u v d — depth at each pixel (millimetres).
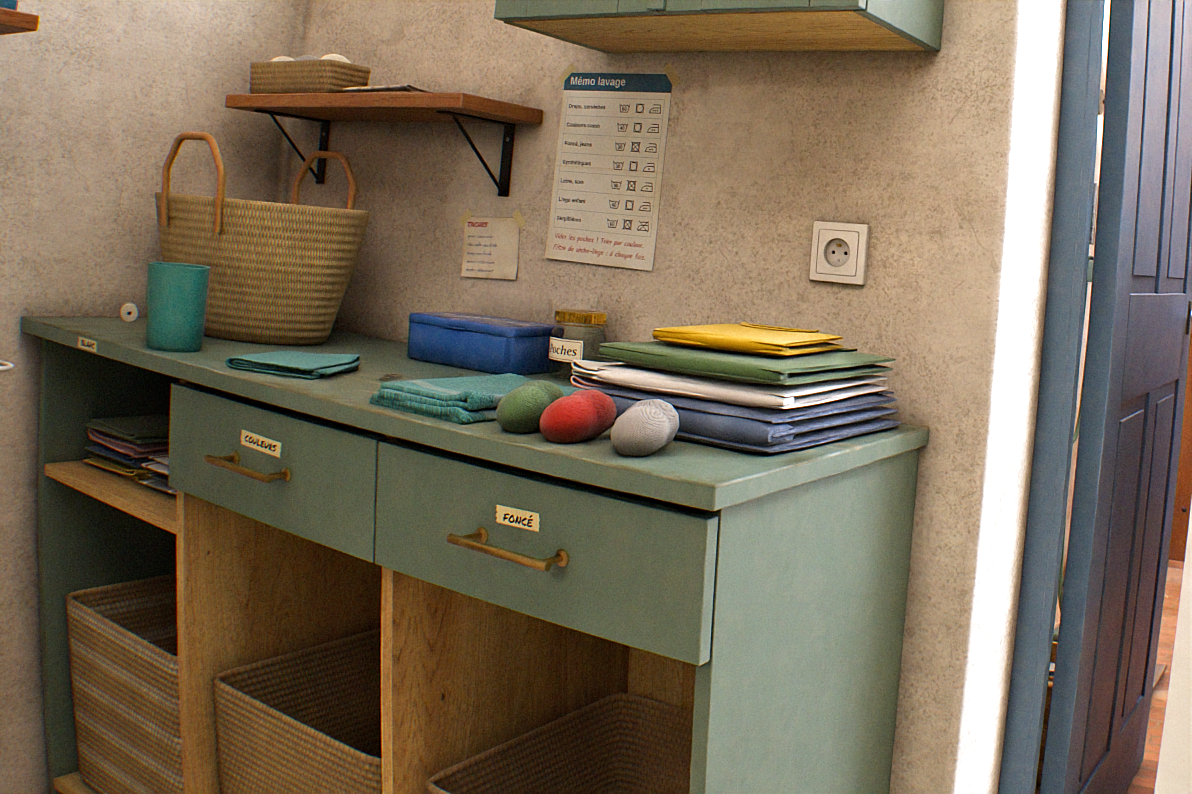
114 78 1723
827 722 1294
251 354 1409
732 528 1076
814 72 1614
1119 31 1753
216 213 1589
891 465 1425
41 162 1607
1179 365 2354
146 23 1772
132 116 1761
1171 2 2053
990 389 1486
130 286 1774
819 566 1253
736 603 1088
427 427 1171
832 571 1285
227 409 1339
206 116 1904
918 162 1542
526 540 1122
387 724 1224
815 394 1307
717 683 1060
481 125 1864
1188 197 2333
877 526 1396
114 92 1725
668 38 1593
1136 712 2265
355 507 1229
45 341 1594
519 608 1121
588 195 1760
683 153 1694
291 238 1619
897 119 1558
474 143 1868
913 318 1529
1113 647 1961
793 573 1196
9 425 1562
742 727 1108
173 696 1443
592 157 1762
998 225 1492
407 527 1192
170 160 1636
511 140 1829
